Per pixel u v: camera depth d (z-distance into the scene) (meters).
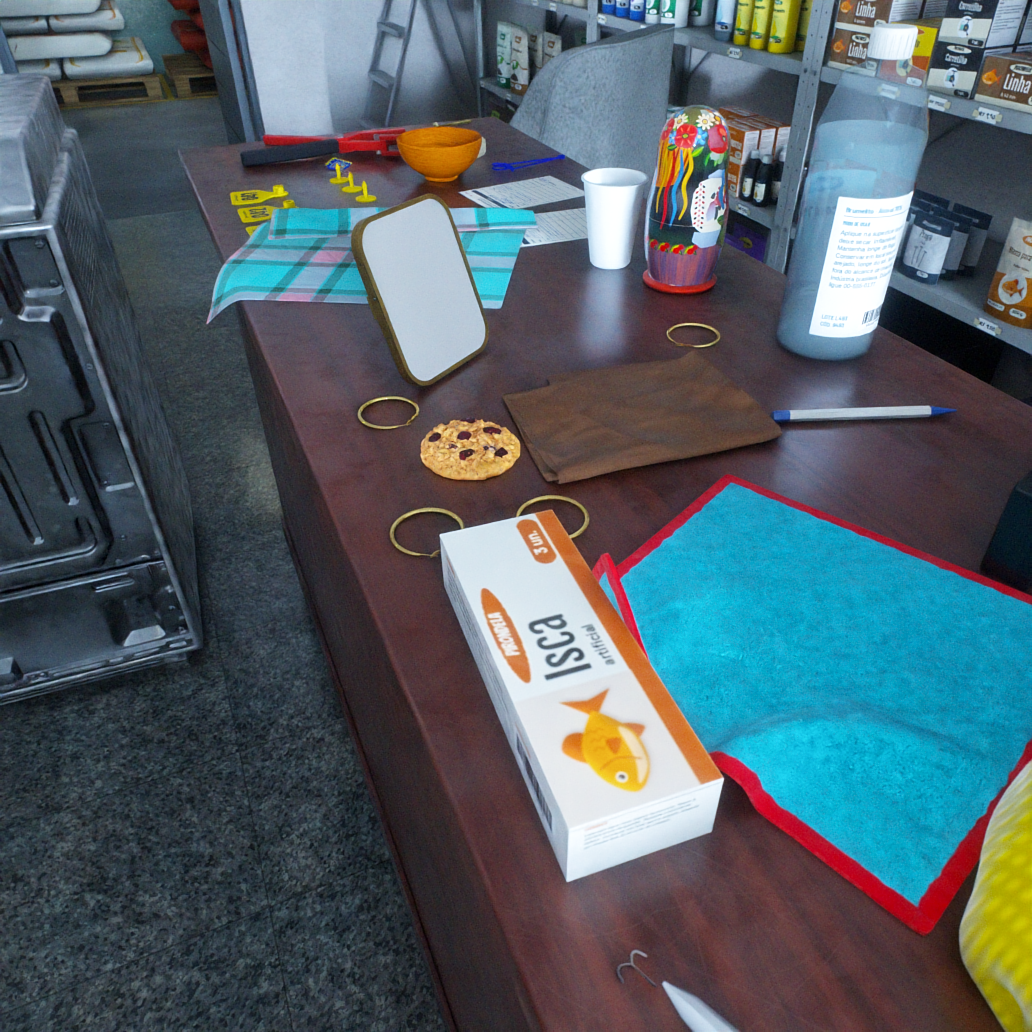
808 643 0.461
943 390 0.690
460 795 0.389
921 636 0.464
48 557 1.449
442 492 0.583
